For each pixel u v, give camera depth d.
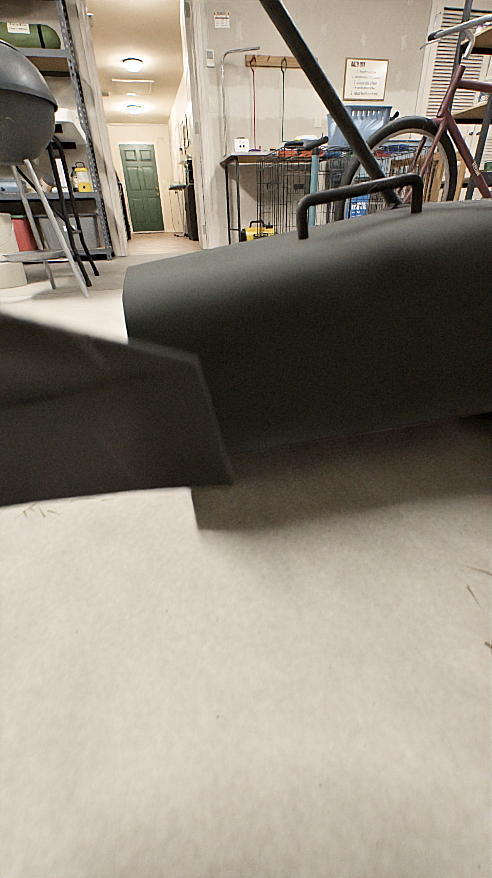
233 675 0.288
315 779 0.233
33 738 0.257
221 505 0.459
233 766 0.240
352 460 0.533
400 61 3.611
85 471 0.159
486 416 0.633
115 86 6.835
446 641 0.305
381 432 0.599
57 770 0.241
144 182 10.246
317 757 0.243
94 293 1.868
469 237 0.366
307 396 0.395
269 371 0.371
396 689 0.276
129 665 0.297
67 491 0.164
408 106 3.813
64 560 0.392
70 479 0.162
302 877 0.199
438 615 0.325
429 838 0.210
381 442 0.573
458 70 1.606
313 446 0.569
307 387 0.389
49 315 1.451
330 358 0.377
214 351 0.346
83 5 2.943
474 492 0.465
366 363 0.393
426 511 0.438
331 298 0.352
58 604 0.347
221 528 0.425
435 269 0.362
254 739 0.252
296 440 0.421
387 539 0.403
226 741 0.252
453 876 0.198
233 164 3.705
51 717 0.267
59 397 0.152
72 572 0.378
